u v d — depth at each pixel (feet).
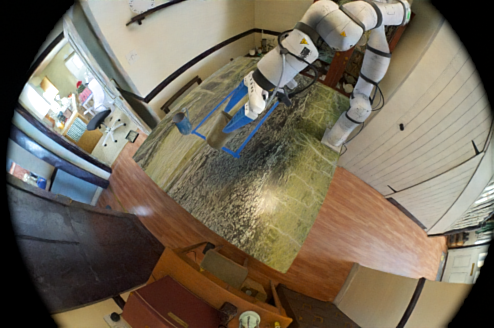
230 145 2.385
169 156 2.334
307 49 0.578
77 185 3.498
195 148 2.377
